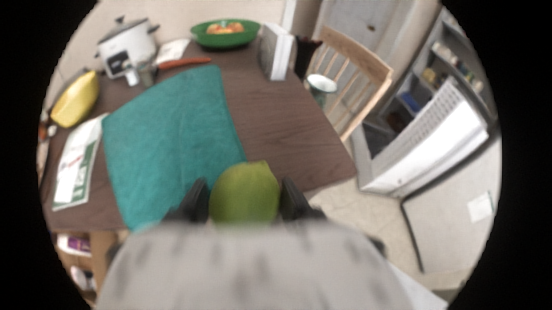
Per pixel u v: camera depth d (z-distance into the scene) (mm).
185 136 253
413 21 580
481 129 273
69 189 148
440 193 662
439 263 555
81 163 186
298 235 52
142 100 304
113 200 182
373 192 1069
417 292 119
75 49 225
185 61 388
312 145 292
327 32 481
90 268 236
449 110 364
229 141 270
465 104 276
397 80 1225
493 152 235
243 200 101
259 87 365
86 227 139
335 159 282
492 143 251
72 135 211
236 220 100
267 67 388
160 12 391
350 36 1233
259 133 290
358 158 1176
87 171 183
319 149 289
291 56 2149
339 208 1009
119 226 165
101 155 216
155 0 325
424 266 694
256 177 109
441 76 761
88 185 175
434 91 845
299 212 94
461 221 456
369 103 418
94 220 152
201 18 506
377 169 902
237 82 368
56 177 149
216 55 448
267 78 385
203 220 102
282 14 594
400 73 1134
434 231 679
